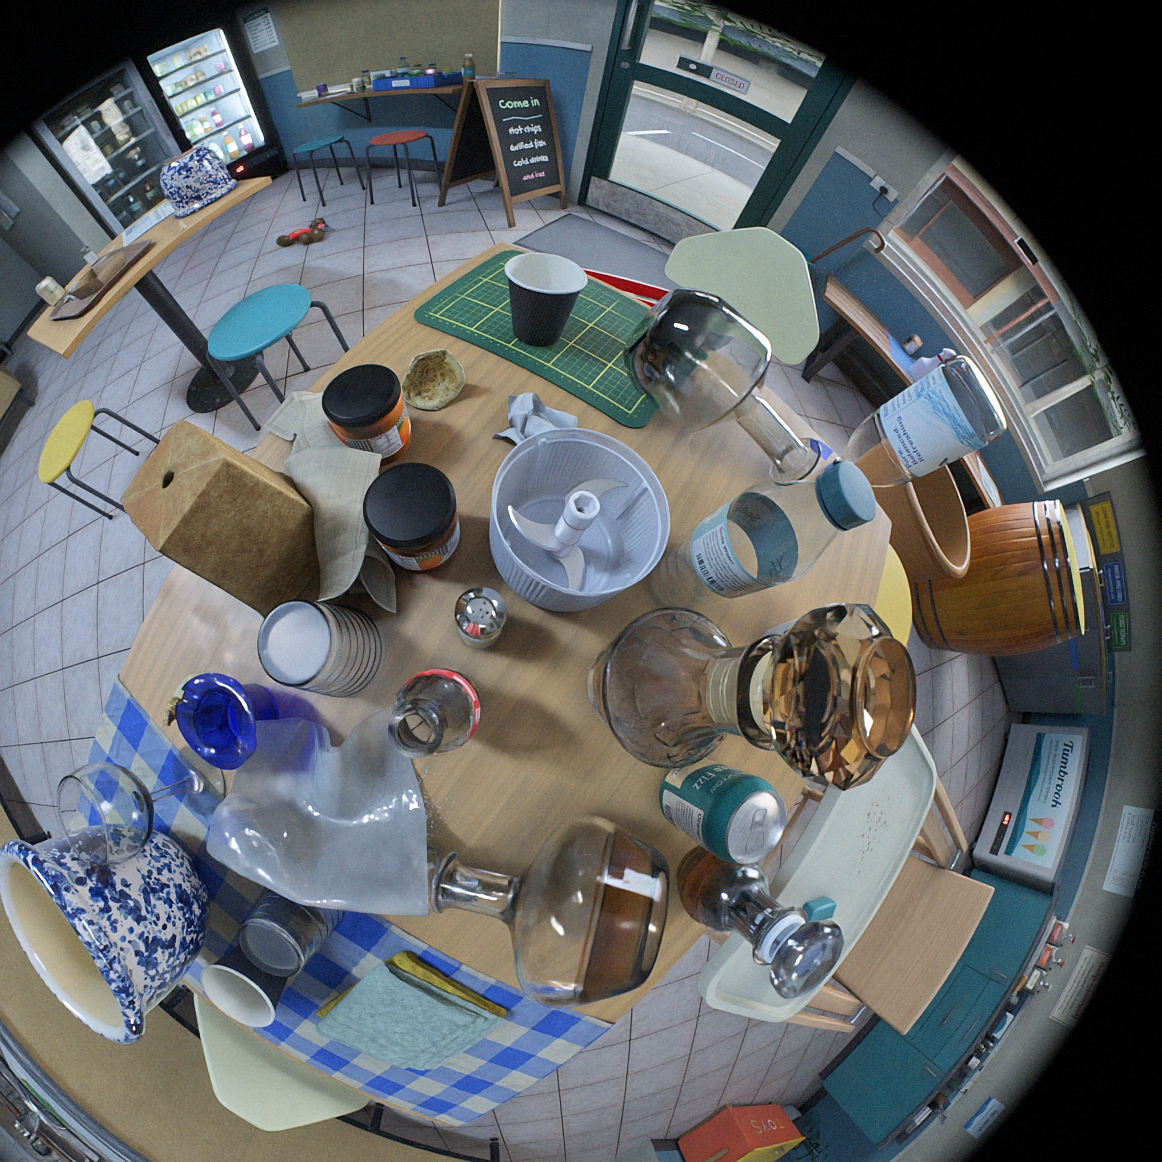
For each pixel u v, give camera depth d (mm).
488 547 333
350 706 329
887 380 931
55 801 1049
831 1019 294
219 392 1096
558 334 323
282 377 1108
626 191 941
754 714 138
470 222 1147
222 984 250
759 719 137
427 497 254
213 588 333
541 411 319
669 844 324
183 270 1159
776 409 341
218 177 307
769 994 299
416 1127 992
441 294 343
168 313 677
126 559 1085
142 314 1145
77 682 1068
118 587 1081
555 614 331
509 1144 984
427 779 326
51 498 1101
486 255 349
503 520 324
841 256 569
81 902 147
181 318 733
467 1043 295
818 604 332
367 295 1123
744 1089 984
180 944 220
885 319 665
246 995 260
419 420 338
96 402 1119
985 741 1052
